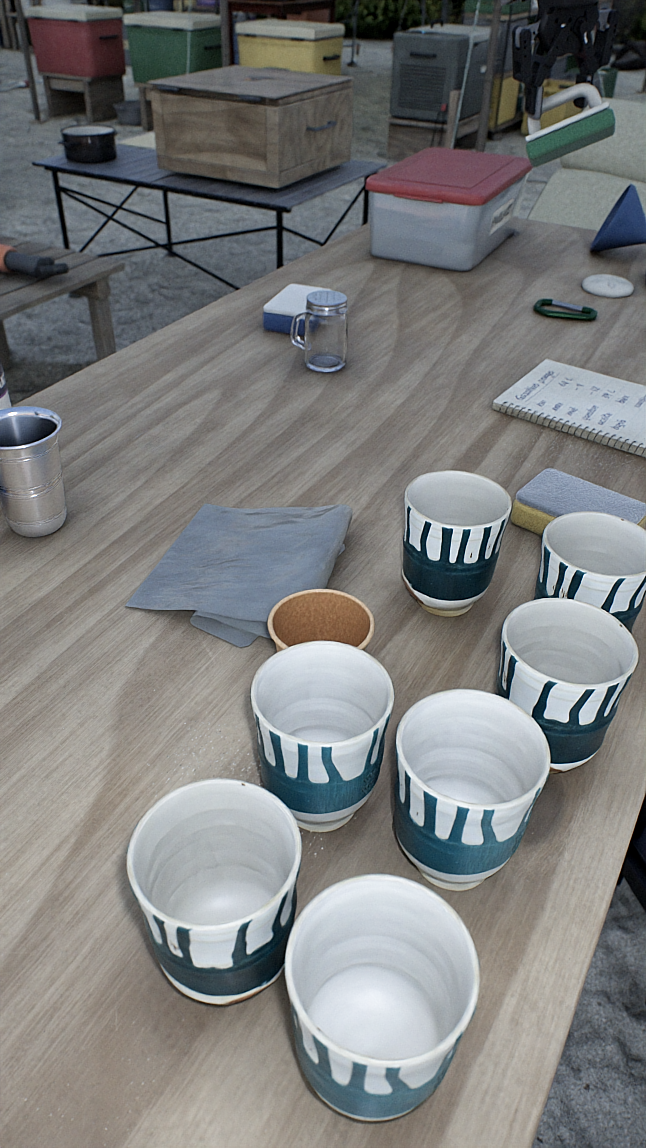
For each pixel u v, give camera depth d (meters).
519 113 6.209
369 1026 0.405
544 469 0.849
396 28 11.095
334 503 0.793
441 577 0.624
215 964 0.375
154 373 1.015
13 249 2.272
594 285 1.261
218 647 0.633
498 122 5.779
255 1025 0.416
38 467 0.695
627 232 1.367
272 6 6.499
